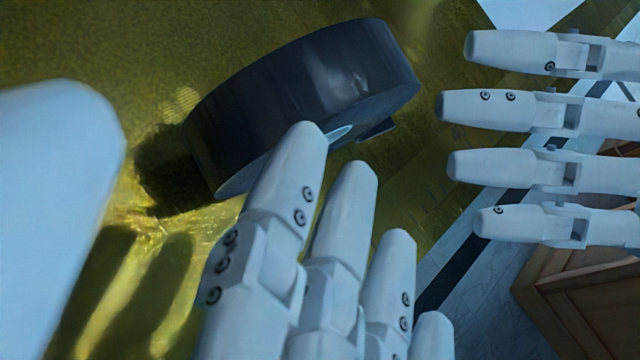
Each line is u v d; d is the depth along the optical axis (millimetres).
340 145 231
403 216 261
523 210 188
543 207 193
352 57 160
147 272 189
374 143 268
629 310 1410
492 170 180
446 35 332
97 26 212
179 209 203
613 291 1412
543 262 1628
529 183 184
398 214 260
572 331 1560
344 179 129
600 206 2049
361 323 109
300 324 100
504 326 1559
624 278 1362
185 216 203
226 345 78
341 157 253
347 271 113
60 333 168
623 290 1391
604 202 2074
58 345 167
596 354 1547
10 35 192
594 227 190
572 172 188
